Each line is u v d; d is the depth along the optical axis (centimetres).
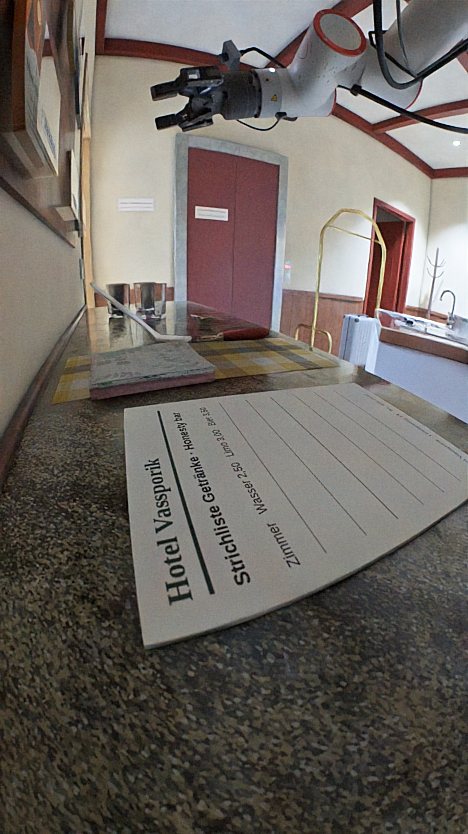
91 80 121.5
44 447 21.2
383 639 9.5
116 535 14.4
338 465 19.9
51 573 11.8
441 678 7.4
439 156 231.4
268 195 221.2
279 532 14.6
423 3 10.2
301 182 229.8
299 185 230.5
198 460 20.1
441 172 260.9
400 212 285.3
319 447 21.9
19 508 15.2
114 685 8.0
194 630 10.0
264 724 7.2
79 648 9.0
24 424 23.6
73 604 10.7
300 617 10.8
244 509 16.1
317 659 9.1
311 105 31.3
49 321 44.8
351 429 24.6
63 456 20.4
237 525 15.0
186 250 215.8
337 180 240.9
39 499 16.1
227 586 11.8
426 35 13.3
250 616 10.6
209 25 112.7
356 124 212.3
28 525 14.2
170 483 17.9
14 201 23.7
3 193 20.2
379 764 5.4
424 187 284.5
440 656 8.2
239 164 200.3
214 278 236.5
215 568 12.6
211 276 234.8
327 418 26.3
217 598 11.3
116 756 5.9
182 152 179.4
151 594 11.3
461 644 8.3
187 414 26.2
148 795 5.0
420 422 27.2
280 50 135.4
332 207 252.4
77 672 8.2
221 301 247.8
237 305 255.3
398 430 24.6
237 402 28.8
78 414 26.5
